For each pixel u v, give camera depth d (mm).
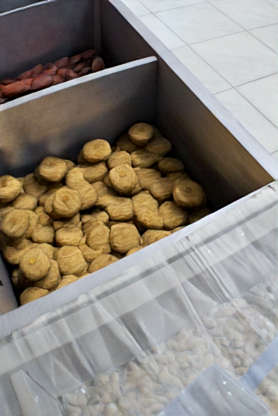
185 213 492
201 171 538
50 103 461
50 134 487
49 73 639
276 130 1878
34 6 591
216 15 2620
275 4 2929
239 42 2406
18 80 619
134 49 599
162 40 2273
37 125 464
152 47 545
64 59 672
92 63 650
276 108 1999
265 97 2048
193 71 2099
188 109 512
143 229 479
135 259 314
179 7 2621
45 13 615
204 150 512
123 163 525
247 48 2371
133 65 520
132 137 544
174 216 486
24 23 596
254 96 2037
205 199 518
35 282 376
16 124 440
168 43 2260
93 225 451
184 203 483
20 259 374
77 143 529
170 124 572
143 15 2462
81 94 487
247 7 2798
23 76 625
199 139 514
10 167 468
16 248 404
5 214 427
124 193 498
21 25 594
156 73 553
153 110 593
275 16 2772
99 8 680
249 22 2628
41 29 628
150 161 541
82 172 501
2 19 561
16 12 573
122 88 528
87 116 515
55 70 650
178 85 514
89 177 497
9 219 404
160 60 536
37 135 473
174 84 523
